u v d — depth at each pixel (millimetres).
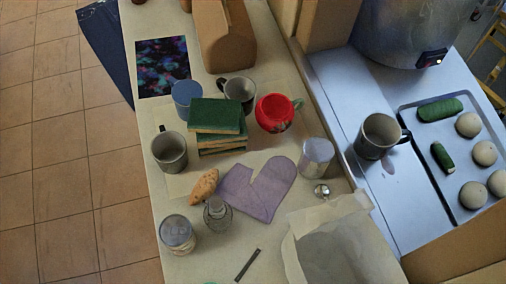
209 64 1097
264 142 1030
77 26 2462
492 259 480
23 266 1687
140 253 1742
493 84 2279
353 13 959
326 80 1010
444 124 1064
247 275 857
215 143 929
